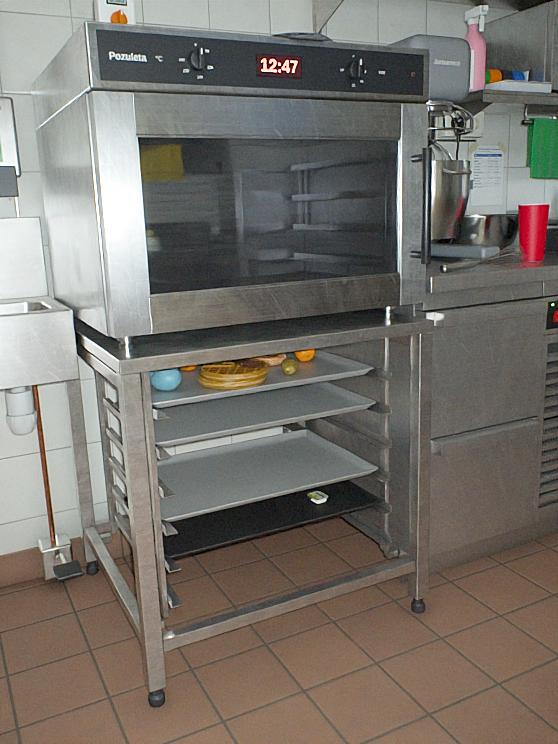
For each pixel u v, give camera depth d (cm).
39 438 201.3
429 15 237.1
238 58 137.9
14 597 202.4
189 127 136.3
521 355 193.5
